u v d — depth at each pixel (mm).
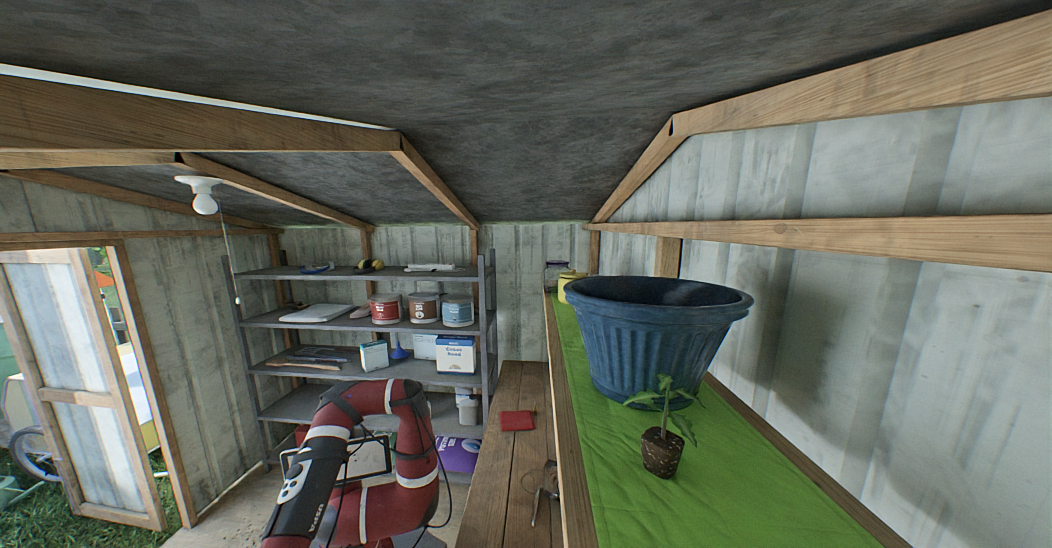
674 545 254
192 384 1674
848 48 281
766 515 279
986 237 182
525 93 417
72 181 1195
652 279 558
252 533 1585
